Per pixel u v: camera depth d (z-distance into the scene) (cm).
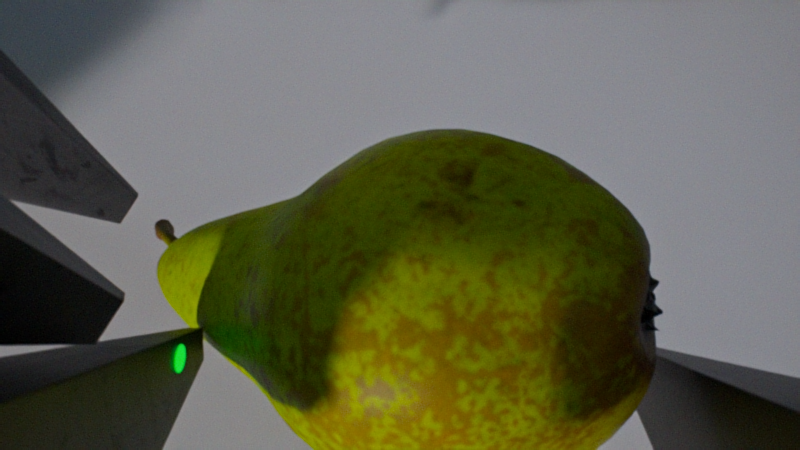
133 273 20.0
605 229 7.7
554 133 22.9
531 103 23.2
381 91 22.9
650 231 21.9
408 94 22.9
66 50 22.5
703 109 23.7
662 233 21.9
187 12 23.4
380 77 23.1
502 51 23.9
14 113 9.8
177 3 23.5
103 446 7.1
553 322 7.1
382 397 7.2
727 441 7.1
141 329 19.4
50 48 22.5
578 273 7.3
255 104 22.3
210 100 22.3
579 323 7.2
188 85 22.4
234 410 18.9
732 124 23.6
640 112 23.4
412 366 7.1
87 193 10.5
